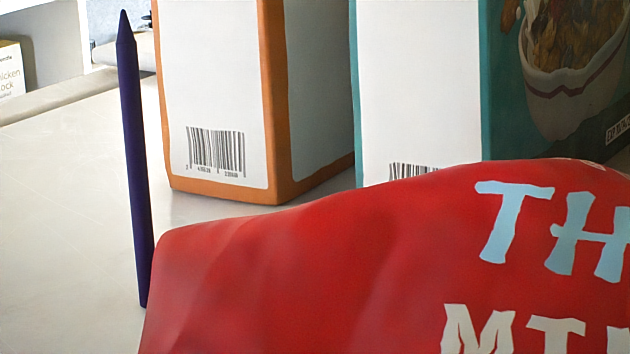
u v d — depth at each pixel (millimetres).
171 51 656
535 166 445
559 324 422
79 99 882
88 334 528
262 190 651
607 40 668
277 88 637
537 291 427
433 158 586
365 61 591
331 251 436
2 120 838
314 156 671
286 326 431
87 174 714
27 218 655
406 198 438
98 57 932
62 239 626
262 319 433
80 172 718
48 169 725
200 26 642
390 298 430
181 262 453
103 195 681
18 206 672
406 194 439
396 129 592
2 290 573
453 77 570
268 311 434
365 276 433
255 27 626
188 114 661
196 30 644
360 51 591
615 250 432
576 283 427
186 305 444
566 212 436
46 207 669
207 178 666
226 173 659
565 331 420
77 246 617
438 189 439
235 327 434
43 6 2784
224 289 441
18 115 848
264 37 626
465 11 558
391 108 590
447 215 433
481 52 560
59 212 661
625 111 702
